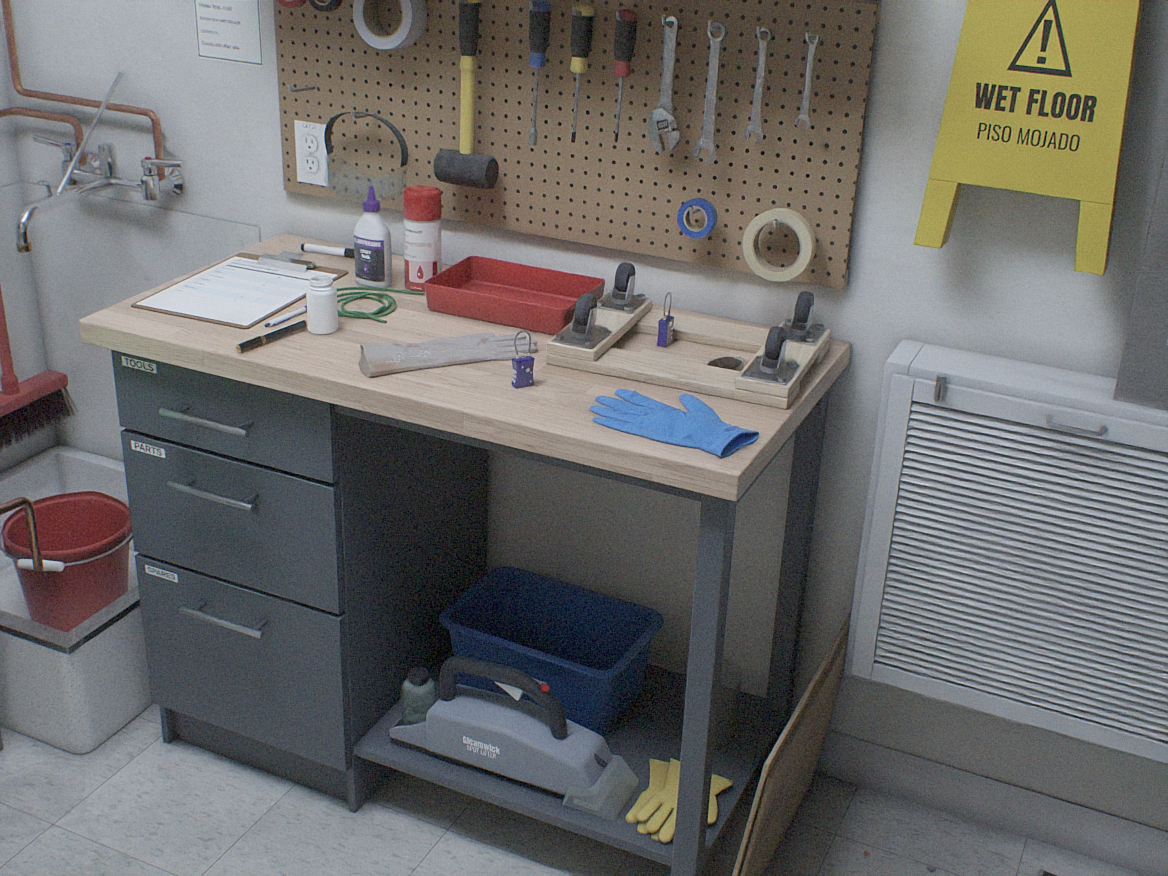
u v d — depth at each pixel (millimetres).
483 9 2331
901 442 2186
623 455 1905
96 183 2725
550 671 2433
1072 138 1942
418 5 2336
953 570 2240
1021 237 2112
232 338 2209
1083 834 2444
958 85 1984
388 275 2434
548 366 2150
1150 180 2005
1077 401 2057
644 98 2267
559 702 2300
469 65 2324
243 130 2663
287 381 2116
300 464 2209
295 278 2461
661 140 2233
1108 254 2009
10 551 2786
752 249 2224
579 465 1991
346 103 2516
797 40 2126
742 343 2226
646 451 1894
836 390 2336
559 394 2055
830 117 2148
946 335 2220
